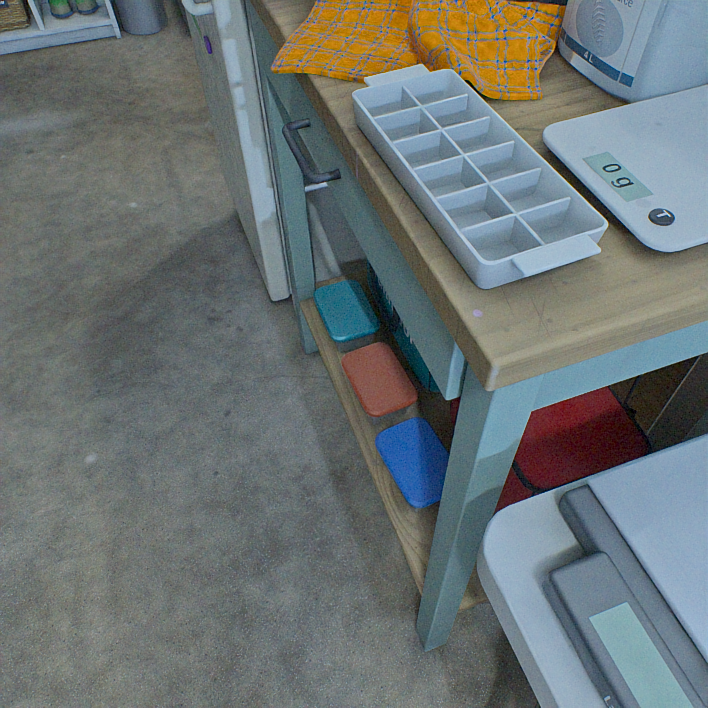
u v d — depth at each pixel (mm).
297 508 1297
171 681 1103
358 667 1108
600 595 428
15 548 1261
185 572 1221
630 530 452
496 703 1069
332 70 630
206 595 1192
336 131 595
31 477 1359
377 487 1107
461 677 1095
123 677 1109
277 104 1024
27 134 2194
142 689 1097
